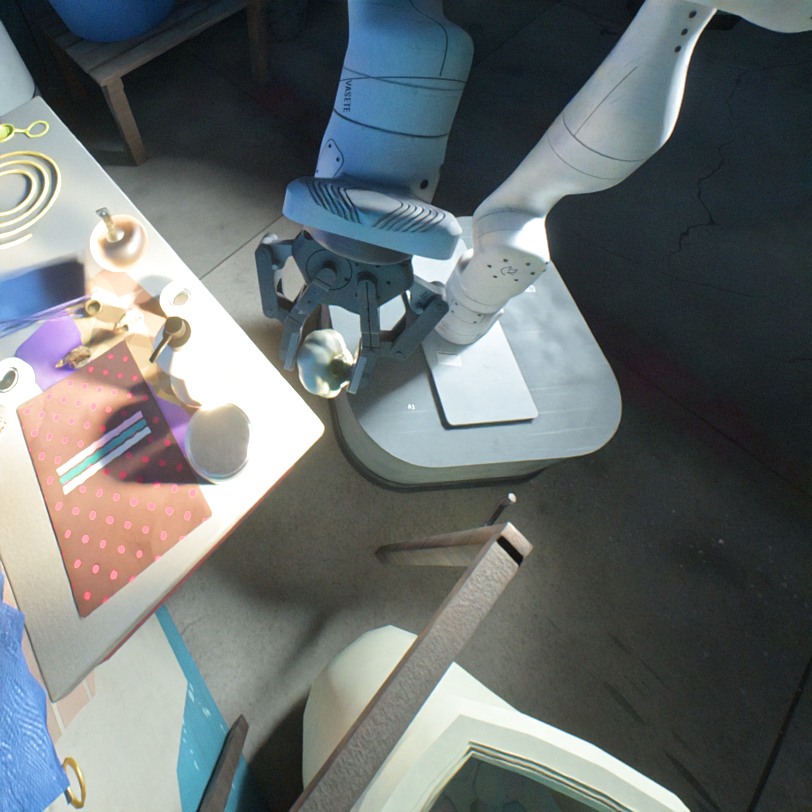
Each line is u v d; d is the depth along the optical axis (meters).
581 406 0.791
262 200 1.507
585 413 0.784
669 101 0.443
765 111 1.502
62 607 0.474
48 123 0.945
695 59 1.681
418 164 0.263
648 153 0.467
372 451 0.860
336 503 0.990
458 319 0.805
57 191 0.821
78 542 0.505
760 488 0.928
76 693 0.478
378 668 0.590
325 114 1.719
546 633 0.838
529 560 0.900
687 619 0.829
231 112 1.783
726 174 1.375
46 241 0.762
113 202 0.797
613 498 0.944
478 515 0.951
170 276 0.696
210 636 0.885
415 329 0.318
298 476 1.028
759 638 0.805
